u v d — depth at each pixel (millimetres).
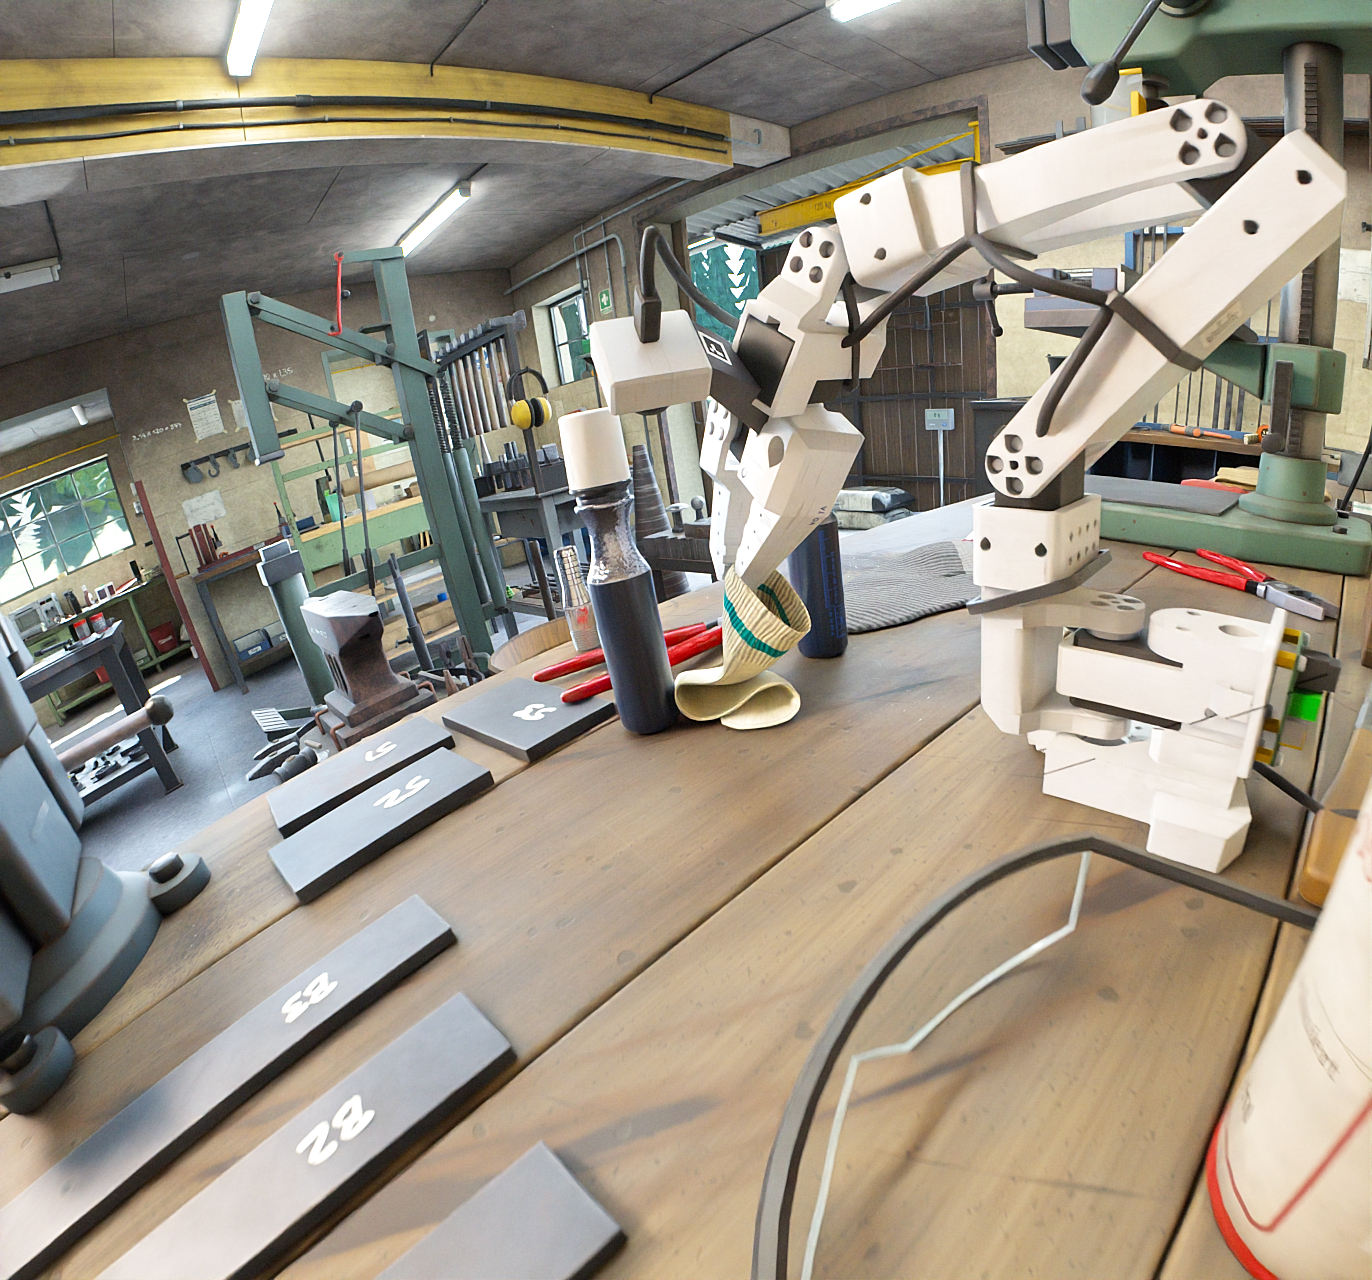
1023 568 223
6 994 124
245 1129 147
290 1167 133
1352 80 1418
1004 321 2762
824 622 394
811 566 374
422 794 290
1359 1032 85
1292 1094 102
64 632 3701
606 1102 164
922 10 1592
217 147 1006
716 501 303
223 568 3083
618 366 191
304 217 2117
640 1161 150
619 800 289
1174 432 2344
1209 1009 179
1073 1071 167
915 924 150
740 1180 146
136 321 2249
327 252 2675
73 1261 99
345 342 1641
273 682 3546
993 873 165
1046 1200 139
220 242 1938
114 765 2150
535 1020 188
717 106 2286
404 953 203
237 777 2380
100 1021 174
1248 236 133
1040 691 266
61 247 1237
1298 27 327
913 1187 144
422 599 4841
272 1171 131
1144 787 246
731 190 3183
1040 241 186
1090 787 260
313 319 1458
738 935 216
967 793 277
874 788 285
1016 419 197
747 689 353
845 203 179
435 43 1242
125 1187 119
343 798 301
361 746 345
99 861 212
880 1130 157
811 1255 131
